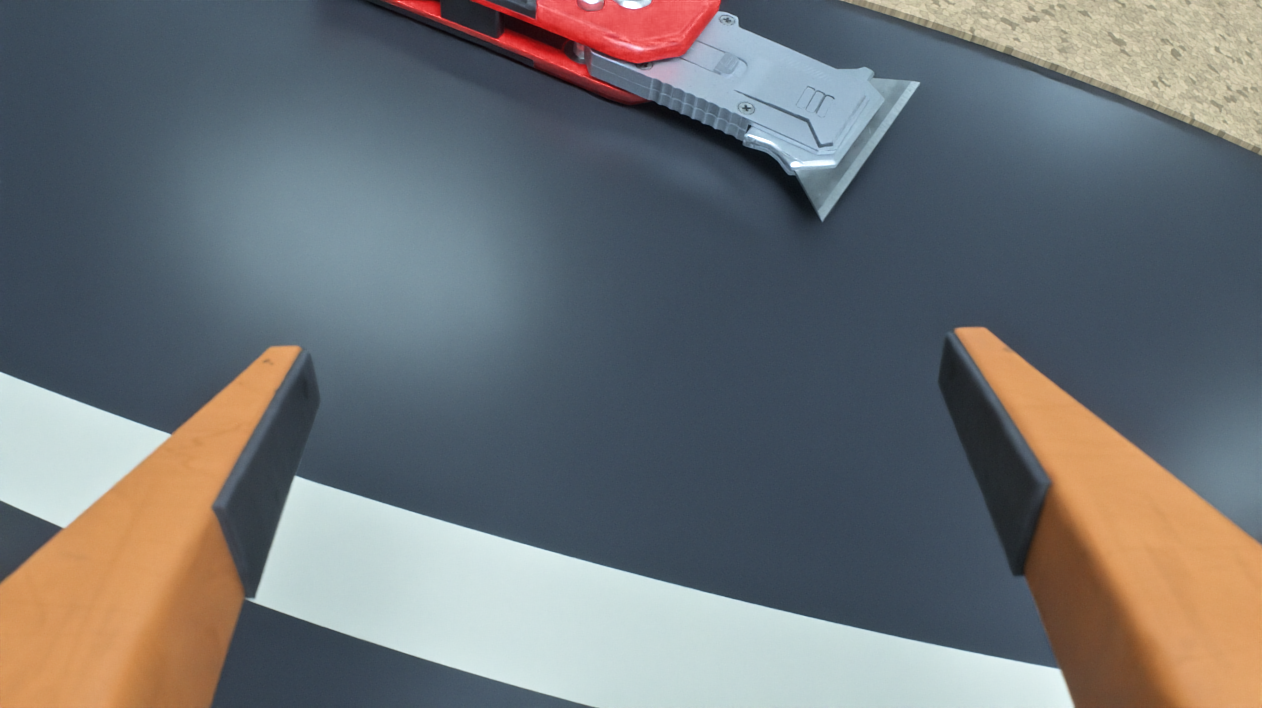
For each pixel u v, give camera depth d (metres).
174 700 0.067
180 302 0.191
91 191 0.205
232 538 0.081
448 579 0.167
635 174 0.225
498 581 0.168
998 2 0.283
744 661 0.166
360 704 0.153
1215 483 0.198
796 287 0.213
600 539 0.175
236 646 0.155
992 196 0.237
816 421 0.195
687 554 0.176
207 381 0.182
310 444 0.178
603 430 0.188
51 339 0.182
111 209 0.202
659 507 0.180
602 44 0.222
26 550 0.157
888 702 0.164
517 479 0.180
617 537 0.176
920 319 0.212
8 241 0.194
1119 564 0.069
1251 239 0.245
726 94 0.223
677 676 0.163
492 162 0.222
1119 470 0.080
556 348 0.197
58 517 0.162
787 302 0.210
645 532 0.177
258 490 0.087
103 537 0.073
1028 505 0.082
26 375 0.177
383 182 0.215
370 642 0.159
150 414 0.177
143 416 0.176
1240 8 0.316
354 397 0.185
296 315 0.193
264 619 0.159
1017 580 0.180
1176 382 0.212
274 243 0.202
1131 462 0.081
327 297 0.197
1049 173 0.245
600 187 0.222
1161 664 0.059
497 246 0.209
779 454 0.189
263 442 0.089
